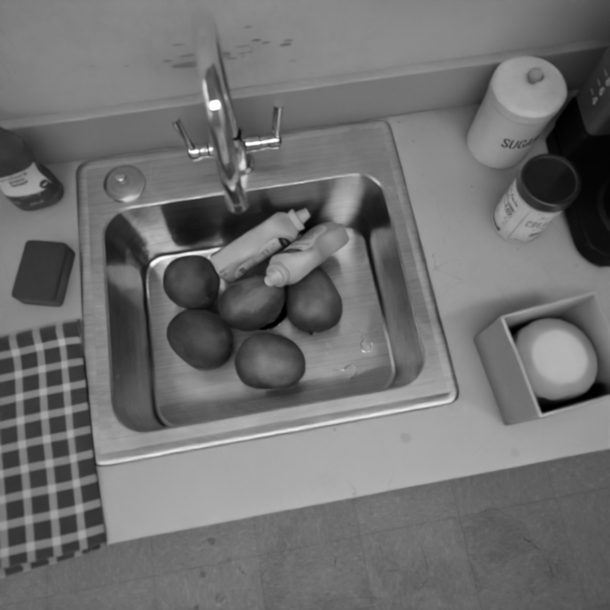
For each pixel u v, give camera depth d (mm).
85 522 697
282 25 703
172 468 725
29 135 792
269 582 1502
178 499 713
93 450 728
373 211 932
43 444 727
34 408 742
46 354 766
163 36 687
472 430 746
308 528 1546
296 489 719
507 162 856
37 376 756
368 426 746
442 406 756
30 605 1476
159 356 945
